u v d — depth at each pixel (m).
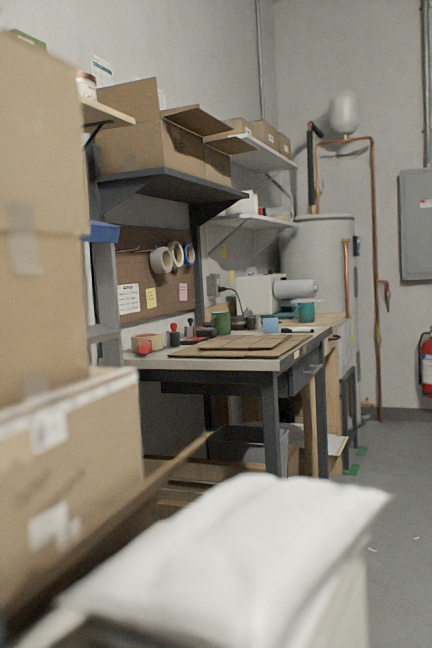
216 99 2.954
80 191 0.829
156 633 0.532
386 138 3.847
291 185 4.127
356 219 3.980
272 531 0.618
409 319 3.921
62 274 0.788
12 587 0.639
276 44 4.054
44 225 0.754
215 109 2.938
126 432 0.874
